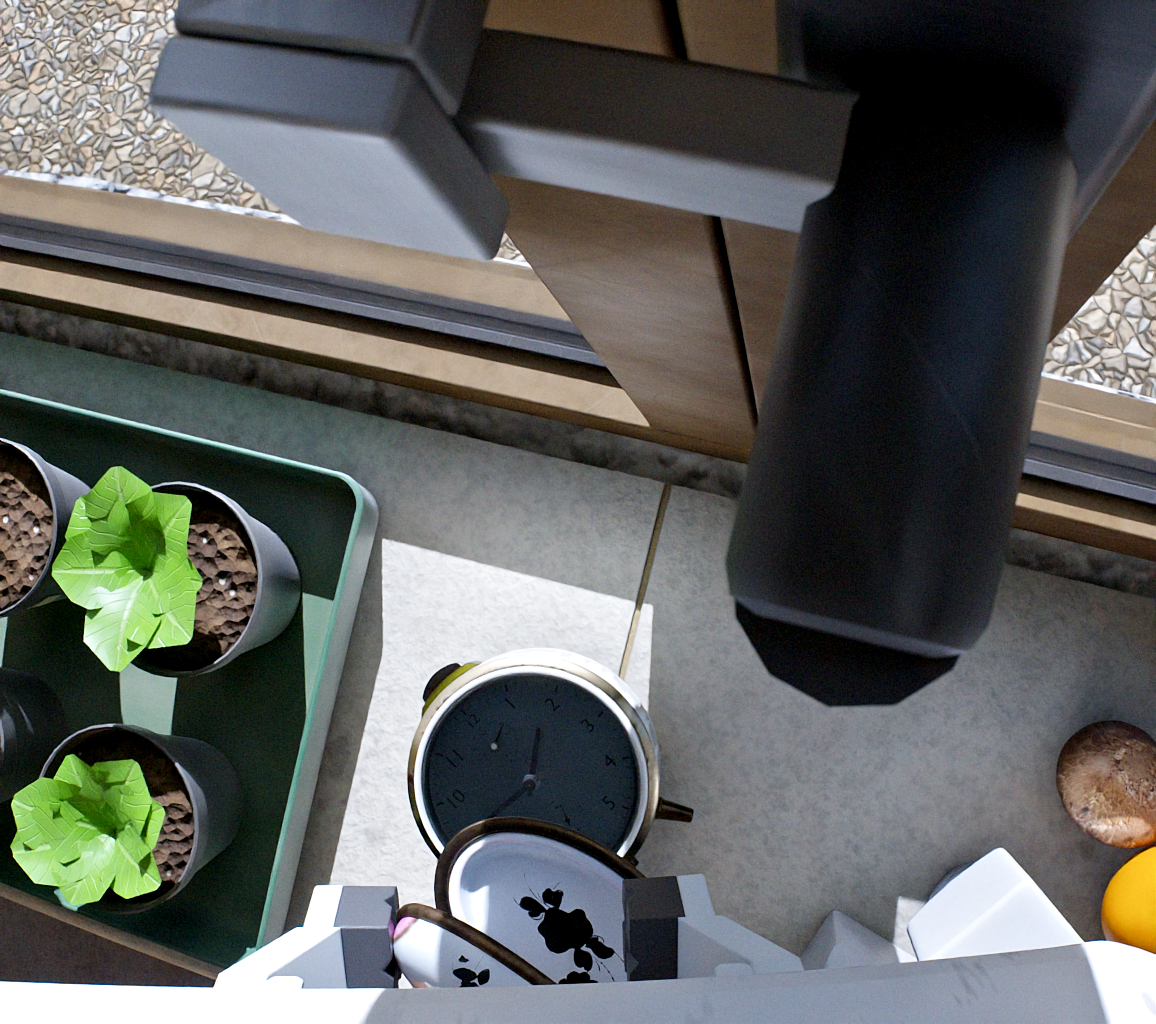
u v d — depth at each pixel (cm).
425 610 52.0
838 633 8.4
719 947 20.2
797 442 8.5
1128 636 47.3
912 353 8.2
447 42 8.3
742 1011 16.9
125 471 44.5
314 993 17.6
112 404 55.2
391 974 21.4
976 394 8.2
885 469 8.2
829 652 9.1
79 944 151.1
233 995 17.5
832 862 48.5
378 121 7.8
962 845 47.7
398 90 7.8
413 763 45.9
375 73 7.8
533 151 9.5
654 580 50.6
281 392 56.2
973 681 48.2
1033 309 8.4
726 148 8.9
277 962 19.7
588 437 53.7
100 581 45.1
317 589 52.4
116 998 17.2
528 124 9.1
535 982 20.2
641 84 9.0
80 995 17.3
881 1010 16.8
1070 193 8.7
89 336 58.1
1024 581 48.1
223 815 49.2
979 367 8.2
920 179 8.3
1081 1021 16.1
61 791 44.3
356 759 52.1
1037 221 8.4
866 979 17.5
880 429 8.2
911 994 17.1
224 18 8.1
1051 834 47.2
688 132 8.9
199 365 57.0
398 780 51.7
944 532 8.2
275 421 53.8
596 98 9.1
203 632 46.9
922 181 8.3
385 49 7.9
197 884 52.4
